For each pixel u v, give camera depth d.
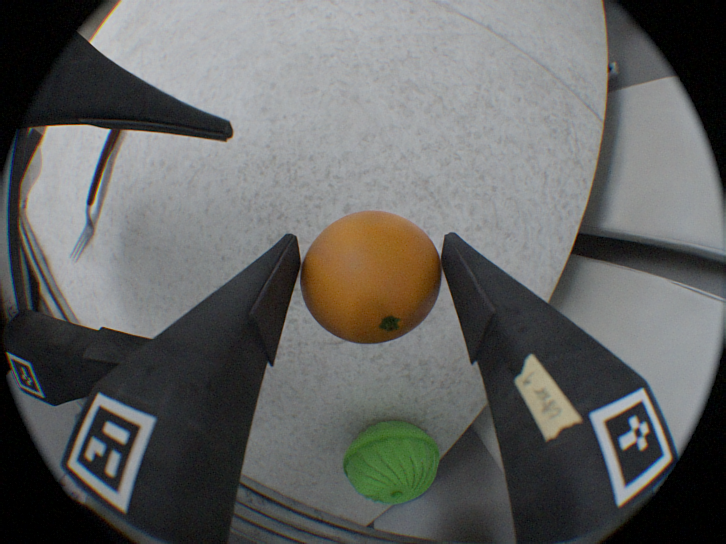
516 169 0.226
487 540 0.369
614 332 0.317
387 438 0.210
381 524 0.775
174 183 0.222
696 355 0.136
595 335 0.356
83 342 0.055
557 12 0.186
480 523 0.434
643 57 0.324
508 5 0.190
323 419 0.261
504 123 0.219
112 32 0.171
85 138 0.204
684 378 0.145
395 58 0.208
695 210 0.181
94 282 0.234
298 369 0.251
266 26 0.197
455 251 0.081
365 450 0.206
